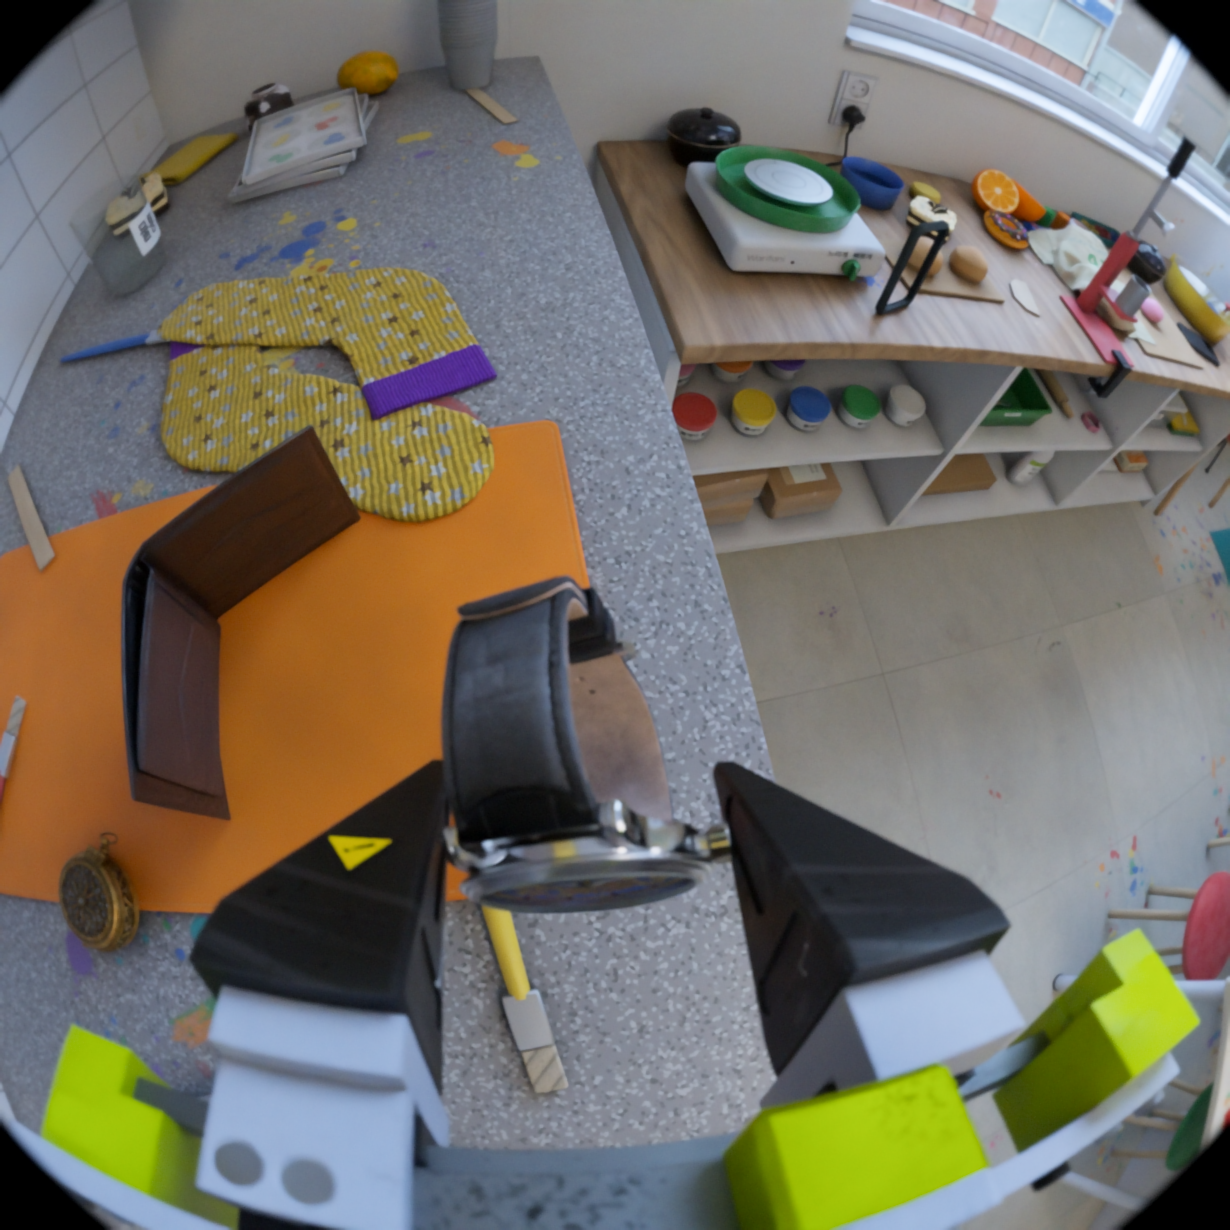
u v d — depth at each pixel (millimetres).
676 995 261
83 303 424
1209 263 1037
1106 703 1273
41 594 305
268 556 303
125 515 331
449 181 484
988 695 1263
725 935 273
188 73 480
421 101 571
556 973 262
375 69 534
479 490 348
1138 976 54
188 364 381
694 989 262
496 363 392
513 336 402
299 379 372
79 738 274
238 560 287
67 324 412
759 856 93
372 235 447
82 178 388
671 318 669
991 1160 818
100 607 306
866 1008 59
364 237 446
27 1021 193
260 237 450
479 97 568
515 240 446
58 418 366
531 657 91
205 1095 209
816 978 68
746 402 994
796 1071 69
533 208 467
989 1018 55
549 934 269
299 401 365
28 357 377
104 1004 217
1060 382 1194
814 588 1331
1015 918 1069
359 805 282
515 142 520
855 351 688
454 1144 220
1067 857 1122
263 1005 51
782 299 693
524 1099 235
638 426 378
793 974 77
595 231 456
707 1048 250
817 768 1185
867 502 1334
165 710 226
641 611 333
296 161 458
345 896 68
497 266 432
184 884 254
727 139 743
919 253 714
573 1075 242
